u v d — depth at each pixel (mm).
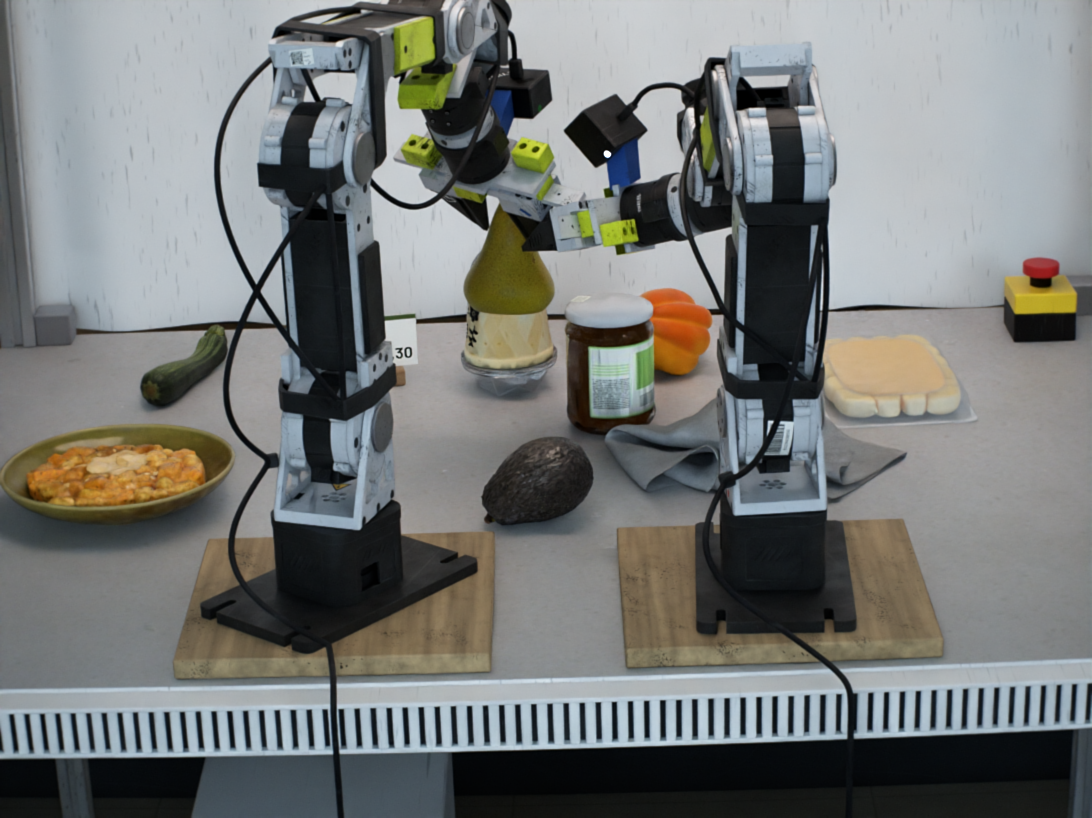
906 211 2907
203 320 2959
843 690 2050
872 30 2843
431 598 2188
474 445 2571
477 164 2374
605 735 2063
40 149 2886
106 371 2812
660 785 3684
